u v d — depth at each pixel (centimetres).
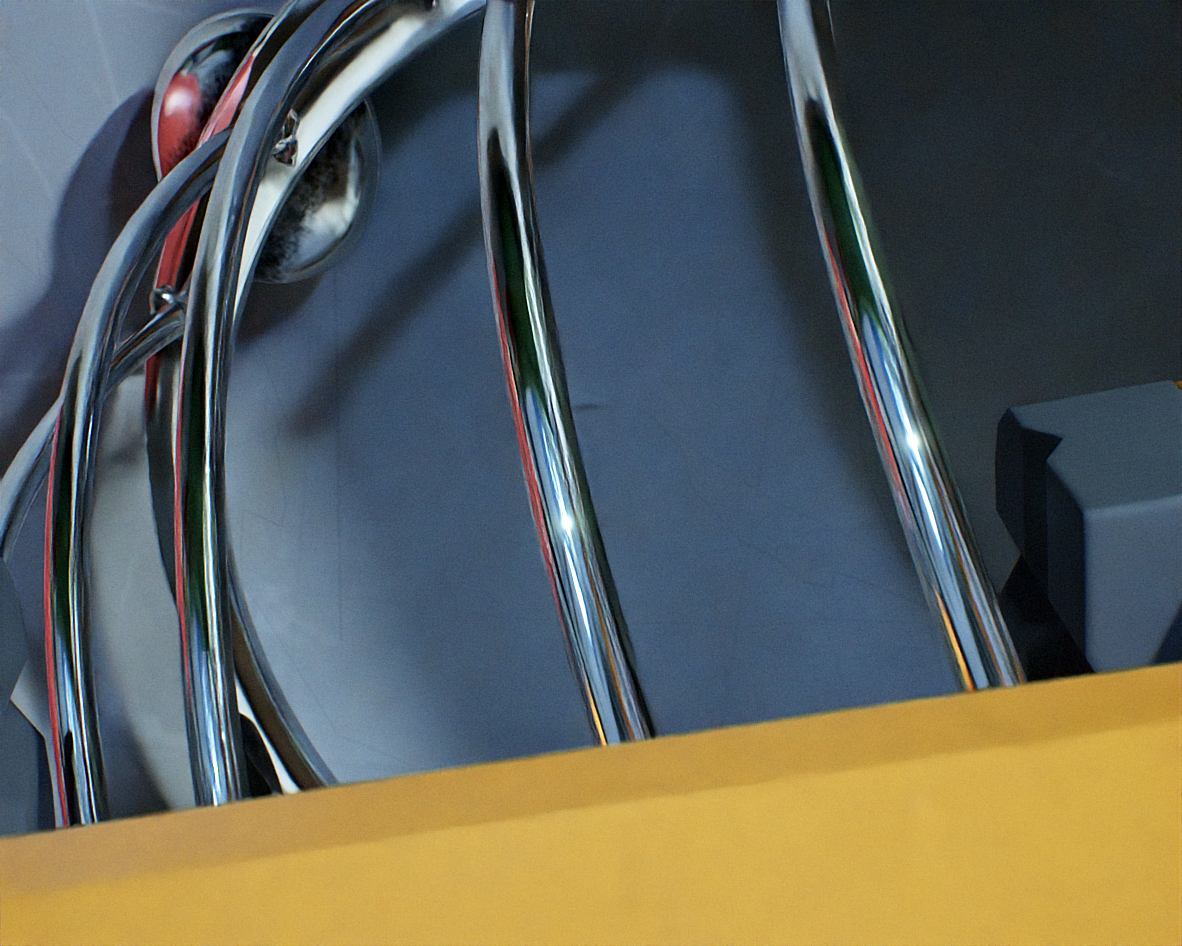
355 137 17.7
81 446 12.8
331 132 17.3
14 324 20.1
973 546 9.1
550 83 18.3
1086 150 17.9
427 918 5.3
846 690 20.6
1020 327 18.7
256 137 12.5
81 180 19.4
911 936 5.0
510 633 20.8
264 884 5.6
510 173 11.1
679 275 18.9
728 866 5.4
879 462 19.5
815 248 18.6
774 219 18.6
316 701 21.5
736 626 20.4
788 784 5.7
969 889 5.2
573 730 21.2
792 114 10.5
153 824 6.1
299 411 20.1
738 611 20.3
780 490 19.7
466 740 21.4
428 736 21.5
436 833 5.7
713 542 20.1
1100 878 5.1
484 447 20.0
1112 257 18.3
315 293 19.5
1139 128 17.8
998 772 5.6
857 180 10.0
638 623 20.6
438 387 19.8
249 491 20.5
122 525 20.9
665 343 19.2
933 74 17.8
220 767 9.7
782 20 10.9
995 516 19.5
